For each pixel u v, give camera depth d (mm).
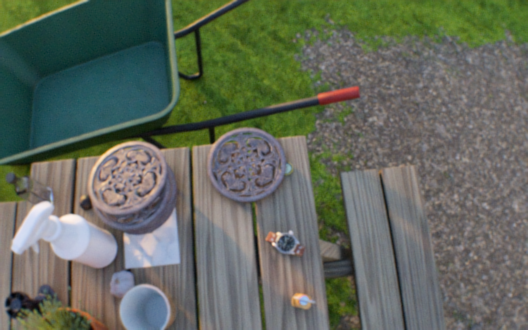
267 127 1781
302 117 1792
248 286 818
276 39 1960
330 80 1858
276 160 898
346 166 1697
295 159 917
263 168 893
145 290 750
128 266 842
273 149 908
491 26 1957
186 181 909
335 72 1873
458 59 1880
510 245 1528
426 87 1825
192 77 1875
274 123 1787
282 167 890
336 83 1850
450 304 1460
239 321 791
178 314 801
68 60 1510
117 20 1420
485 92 1804
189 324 792
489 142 1706
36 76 1527
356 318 1467
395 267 1127
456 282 1490
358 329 1450
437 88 1821
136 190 809
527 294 1444
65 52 1480
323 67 1886
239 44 1958
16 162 1267
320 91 1838
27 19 2135
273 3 2051
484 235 1552
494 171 1654
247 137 922
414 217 1152
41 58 1479
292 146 929
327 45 1934
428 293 1067
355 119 1777
